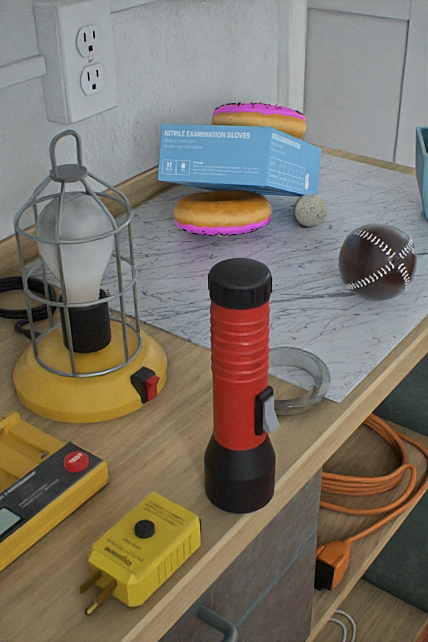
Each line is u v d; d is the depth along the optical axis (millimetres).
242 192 921
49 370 659
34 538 543
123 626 492
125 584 489
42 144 863
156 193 1024
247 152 813
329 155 1114
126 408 657
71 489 561
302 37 1175
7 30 783
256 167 811
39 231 617
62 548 544
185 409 664
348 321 767
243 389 520
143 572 493
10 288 825
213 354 518
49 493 555
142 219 955
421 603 1398
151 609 502
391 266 751
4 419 622
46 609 503
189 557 536
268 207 887
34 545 546
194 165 836
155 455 619
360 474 1163
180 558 521
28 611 502
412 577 1384
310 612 816
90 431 643
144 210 976
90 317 654
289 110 892
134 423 651
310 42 2120
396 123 2085
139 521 517
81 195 621
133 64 935
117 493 586
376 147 2147
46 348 689
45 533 550
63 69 811
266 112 878
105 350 683
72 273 625
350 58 2077
